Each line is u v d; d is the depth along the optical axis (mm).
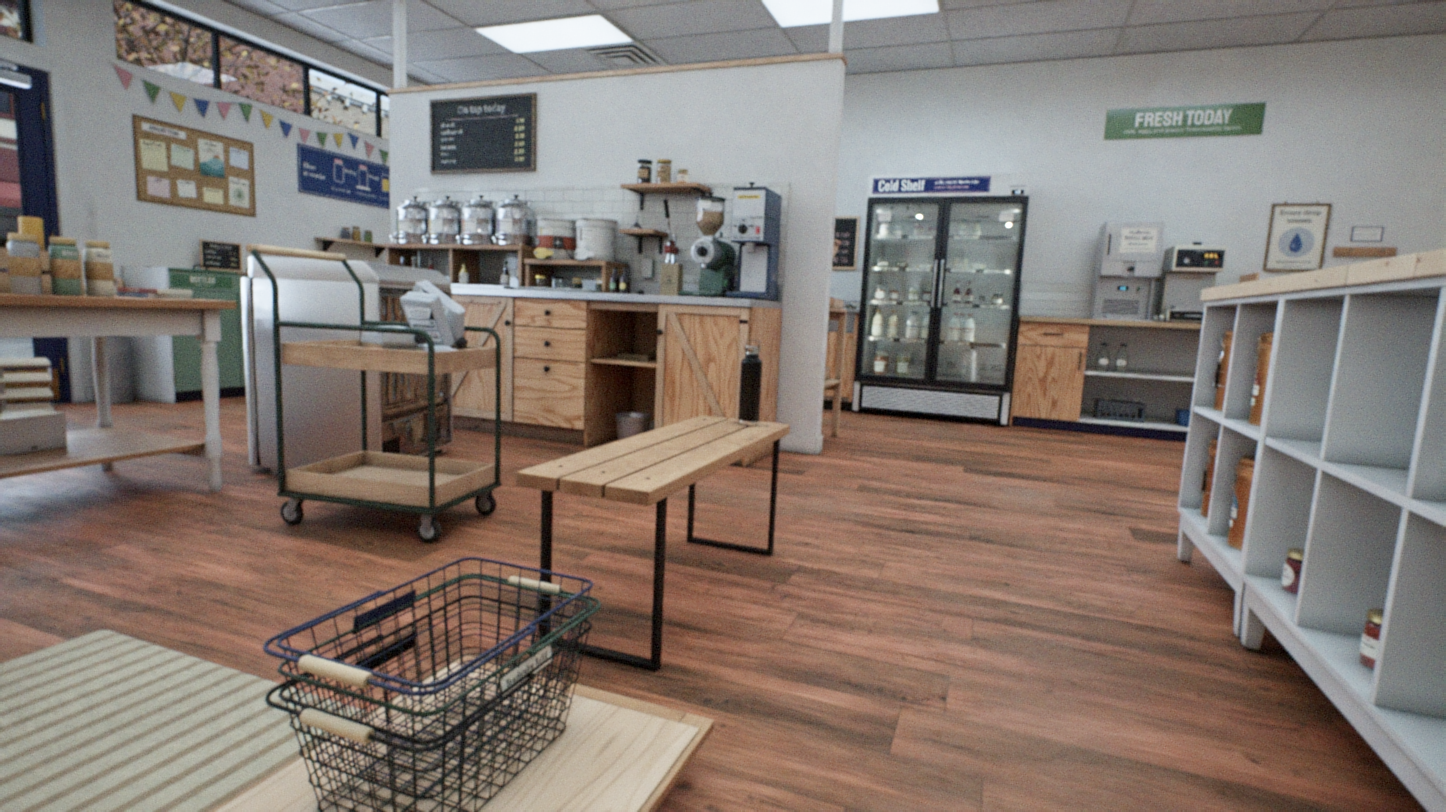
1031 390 5862
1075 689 1690
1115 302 5903
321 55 6478
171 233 5455
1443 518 1135
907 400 6112
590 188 4723
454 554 2386
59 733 1336
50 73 4682
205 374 2903
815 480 3694
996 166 6330
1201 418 2612
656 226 4584
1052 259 6251
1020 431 5713
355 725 911
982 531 2932
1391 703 1270
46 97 4681
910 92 6518
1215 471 2298
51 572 2085
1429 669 1246
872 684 1669
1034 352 5824
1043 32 5530
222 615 1864
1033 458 4586
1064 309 6235
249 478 3215
